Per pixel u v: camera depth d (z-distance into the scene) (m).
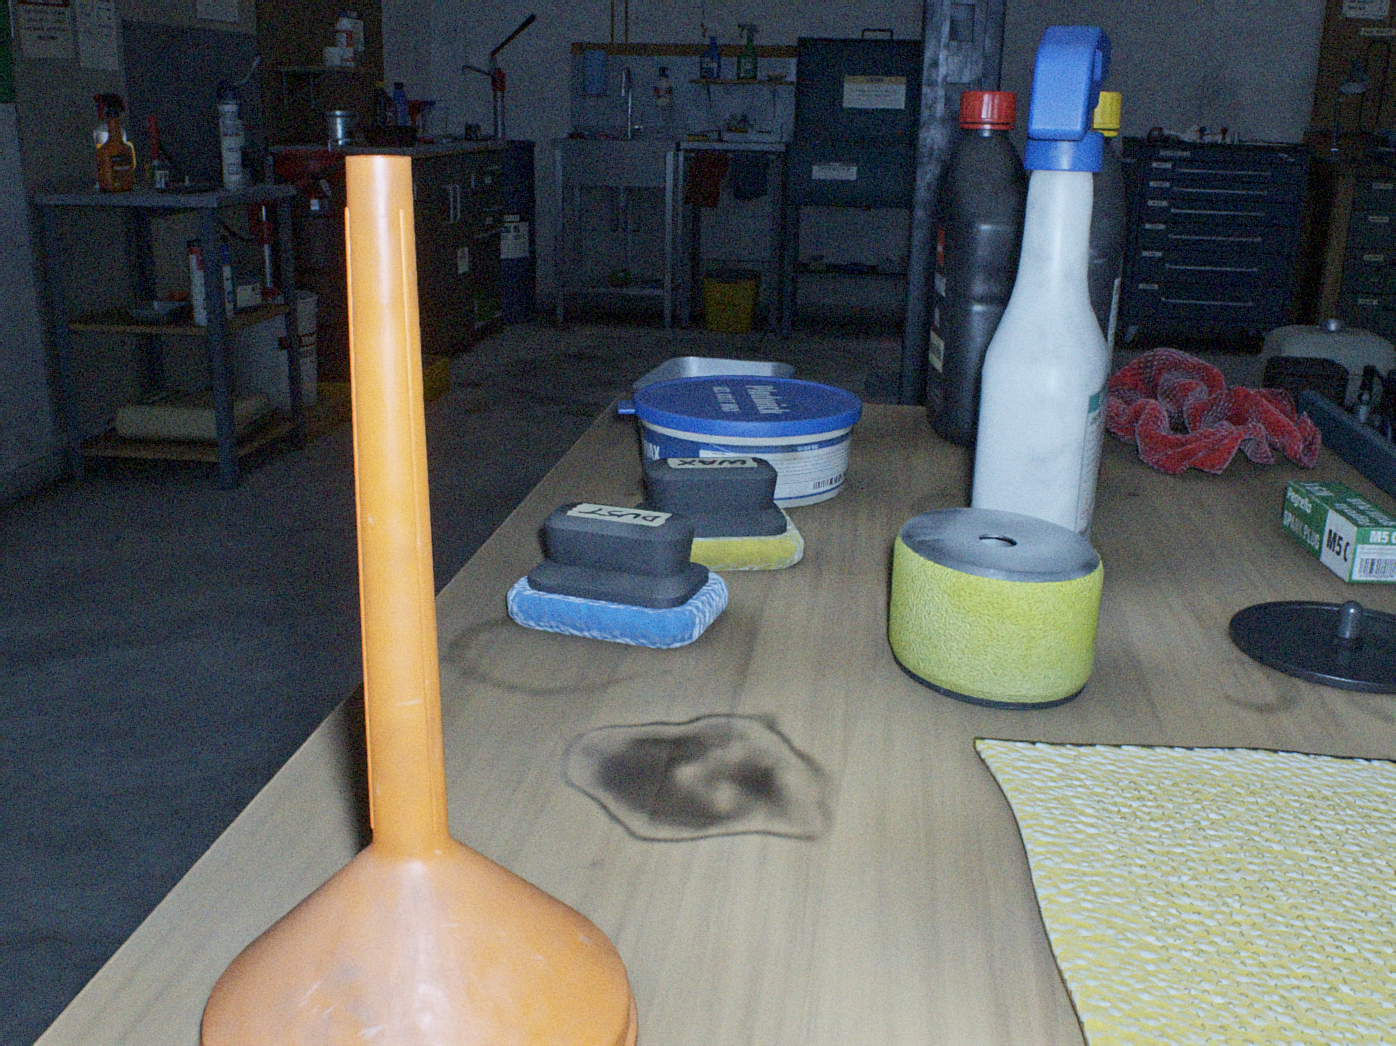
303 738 2.374
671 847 0.432
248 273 4.128
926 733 0.514
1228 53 6.398
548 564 0.616
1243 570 0.704
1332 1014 0.347
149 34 4.200
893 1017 0.353
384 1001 0.303
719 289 6.574
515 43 6.830
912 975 0.370
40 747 2.315
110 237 4.068
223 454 3.822
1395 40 6.231
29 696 2.510
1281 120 6.455
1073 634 0.528
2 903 1.863
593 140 6.414
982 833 0.444
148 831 2.060
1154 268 6.247
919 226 2.253
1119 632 0.617
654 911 0.398
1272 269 6.176
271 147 5.074
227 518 3.595
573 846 0.432
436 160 5.300
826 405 0.821
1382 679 0.557
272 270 4.382
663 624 0.583
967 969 0.373
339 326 4.761
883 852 0.432
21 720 2.413
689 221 6.540
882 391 2.424
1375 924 0.387
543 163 6.993
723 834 0.437
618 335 6.498
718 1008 0.355
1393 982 0.360
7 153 3.563
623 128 6.851
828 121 6.719
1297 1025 0.342
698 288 7.038
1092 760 0.481
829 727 0.518
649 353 6.051
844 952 0.380
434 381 5.023
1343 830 0.438
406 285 0.281
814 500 0.803
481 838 0.435
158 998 0.353
